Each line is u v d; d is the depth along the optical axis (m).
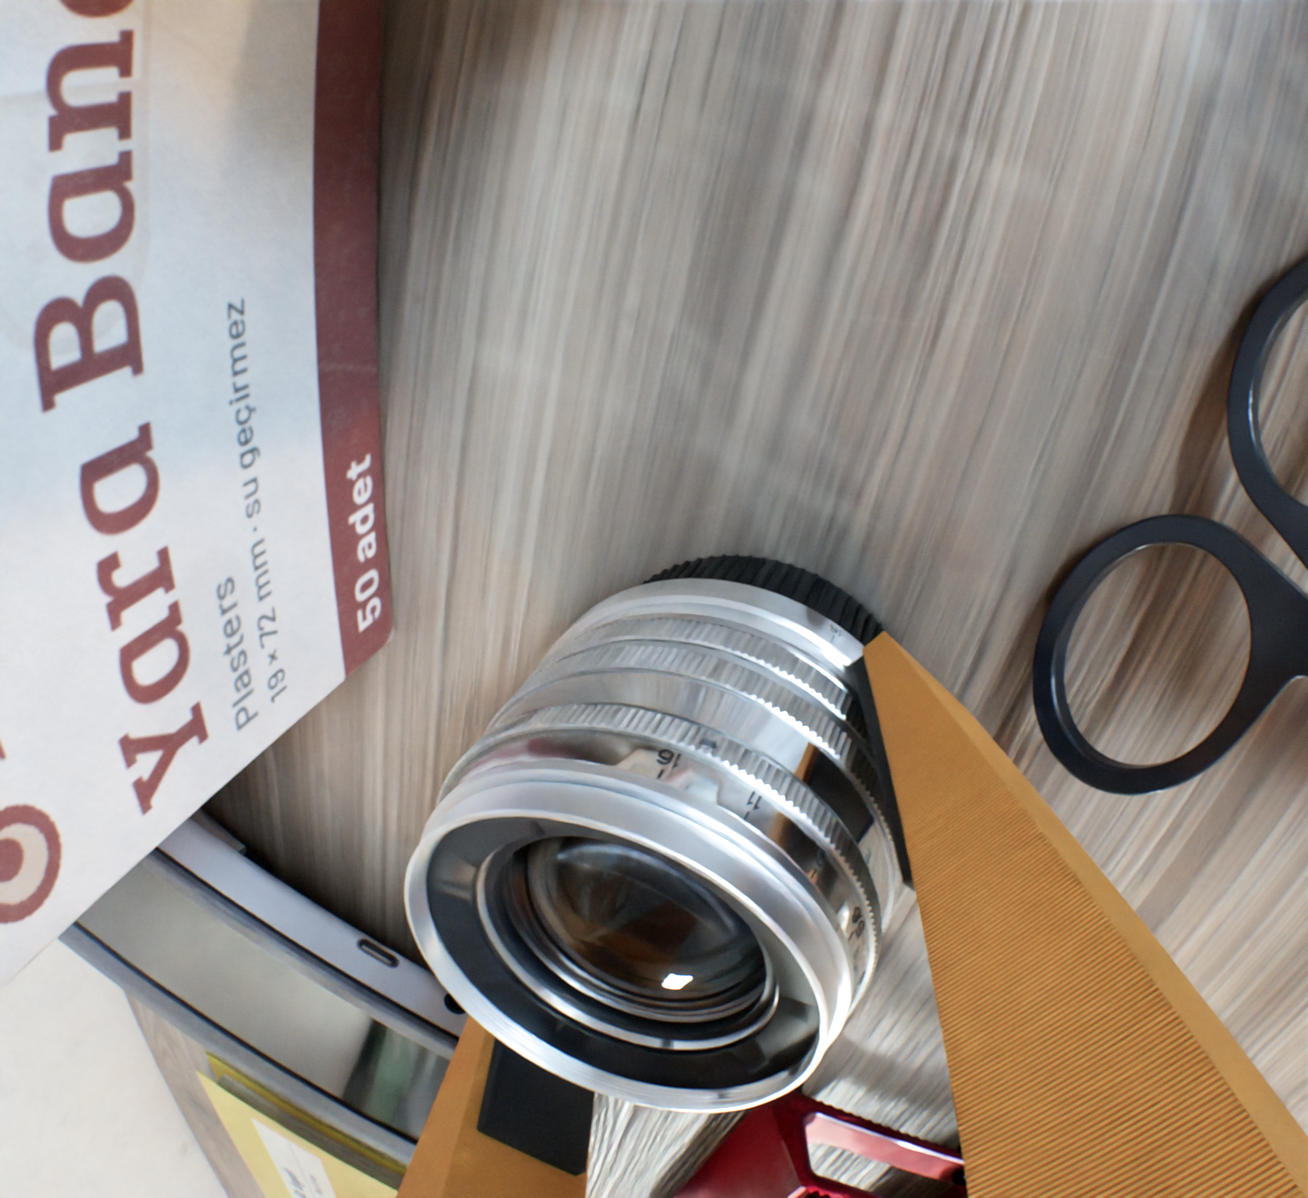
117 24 0.063
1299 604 0.076
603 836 0.076
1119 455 0.092
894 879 0.087
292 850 0.179
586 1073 0.091
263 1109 0.263
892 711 0.080
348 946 0.163
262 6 0.080
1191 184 0.078
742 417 0.106
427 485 0.126
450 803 0.082
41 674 0.075
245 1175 0.347
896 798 0.070
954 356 0.095
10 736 0.072
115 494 0.081
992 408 0.096
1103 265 0.085
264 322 0.097
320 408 0.110
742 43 0.088
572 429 0.115
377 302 0.116
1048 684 0.099
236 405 0.096
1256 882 0.106
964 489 0.101
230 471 0.097
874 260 0.094
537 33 0.095
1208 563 0.093
